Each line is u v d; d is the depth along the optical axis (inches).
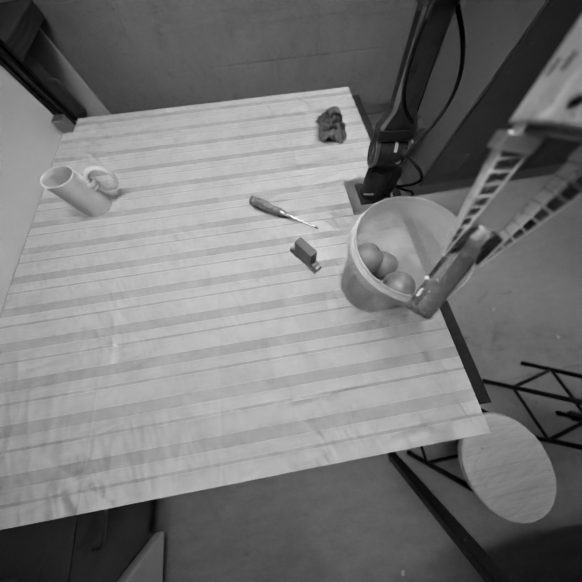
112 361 16.77
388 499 36.81
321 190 22.66
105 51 33.64
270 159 24.39
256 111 27.49
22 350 17.16
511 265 52.26
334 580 33.41
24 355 17.02
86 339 17.41
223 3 31.29
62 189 18.37
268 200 22.28
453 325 17.52
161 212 21.91
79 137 26.18
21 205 21.01
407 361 16.47
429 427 14.91
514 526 35.35
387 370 16.26
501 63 32.07
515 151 5.66
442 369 16.23
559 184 5.90
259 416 15.29
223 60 37.16
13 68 21.67
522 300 49.08
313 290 18.65
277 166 23.99
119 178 23.67
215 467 14.26
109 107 40.48
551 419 40.67
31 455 14.64
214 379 16.20
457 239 7.85
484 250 7.97
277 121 26.74
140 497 13.76
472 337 46.28
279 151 24.84
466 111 38.81
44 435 15.05
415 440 14.65
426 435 14.74
